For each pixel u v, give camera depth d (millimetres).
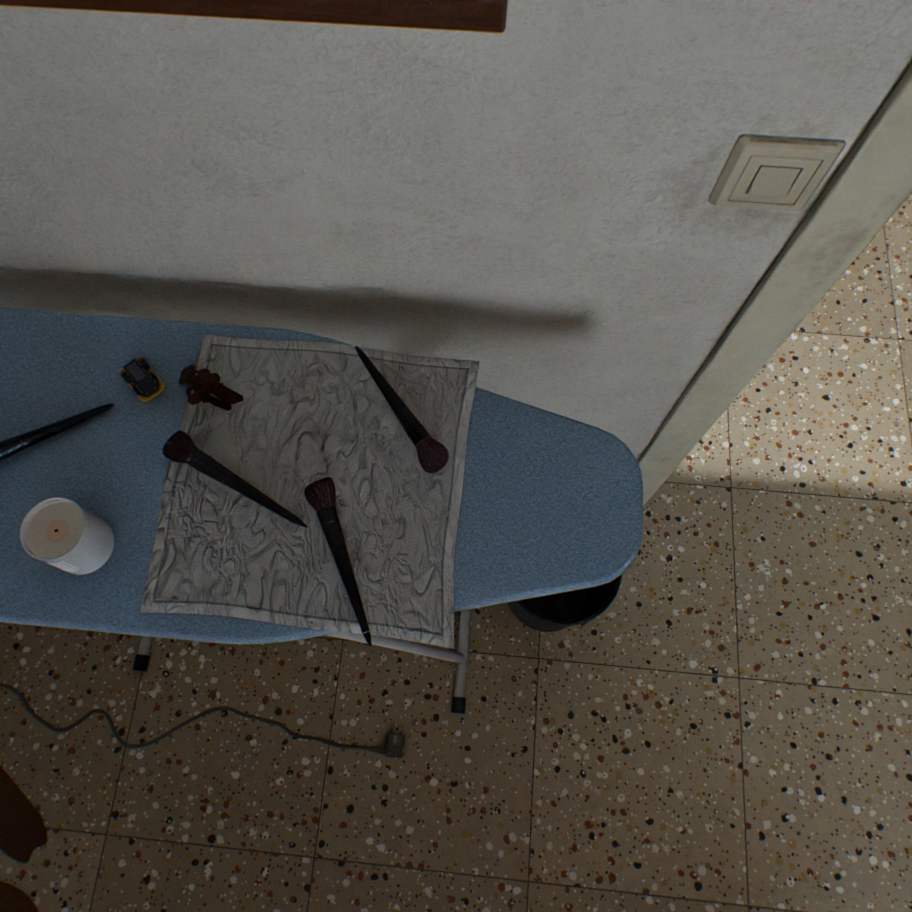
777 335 862
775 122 593
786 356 1800
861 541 1644
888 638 1574
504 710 1537
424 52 562
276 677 1566
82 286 931
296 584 750
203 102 629
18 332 854
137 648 1591
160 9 357
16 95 642
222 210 763
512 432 803
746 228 713
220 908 1424
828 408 1753
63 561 706
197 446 802
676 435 1157
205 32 564
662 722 1524
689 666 1561
